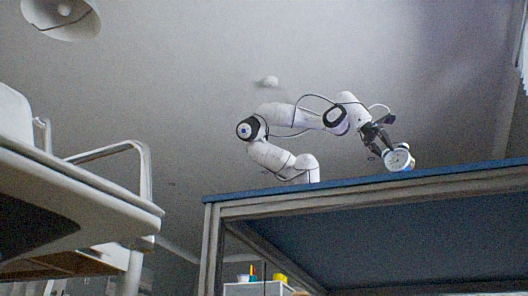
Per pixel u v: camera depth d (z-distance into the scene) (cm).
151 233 82.3
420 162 494.8
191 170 521.1
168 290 748.2
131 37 330.6
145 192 93.3
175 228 699.0
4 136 58.7
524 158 120.2
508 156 440.4
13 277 196.0
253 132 214.2
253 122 214.9
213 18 312.8
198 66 358.2
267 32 323.9
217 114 418.0
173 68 360.8
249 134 214.2
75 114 421.8
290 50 340.1
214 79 372.4
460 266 209.7
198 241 754.6
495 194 137.3
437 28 317.8
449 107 402.1
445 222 159.2
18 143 60.2
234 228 152.9
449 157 483.7
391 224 161.8
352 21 313.2
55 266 176.5
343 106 205.8
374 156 484.4
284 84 376.8
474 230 166.0
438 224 161.1
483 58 344.5
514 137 401.1
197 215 648.1
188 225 686.0
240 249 790.8
